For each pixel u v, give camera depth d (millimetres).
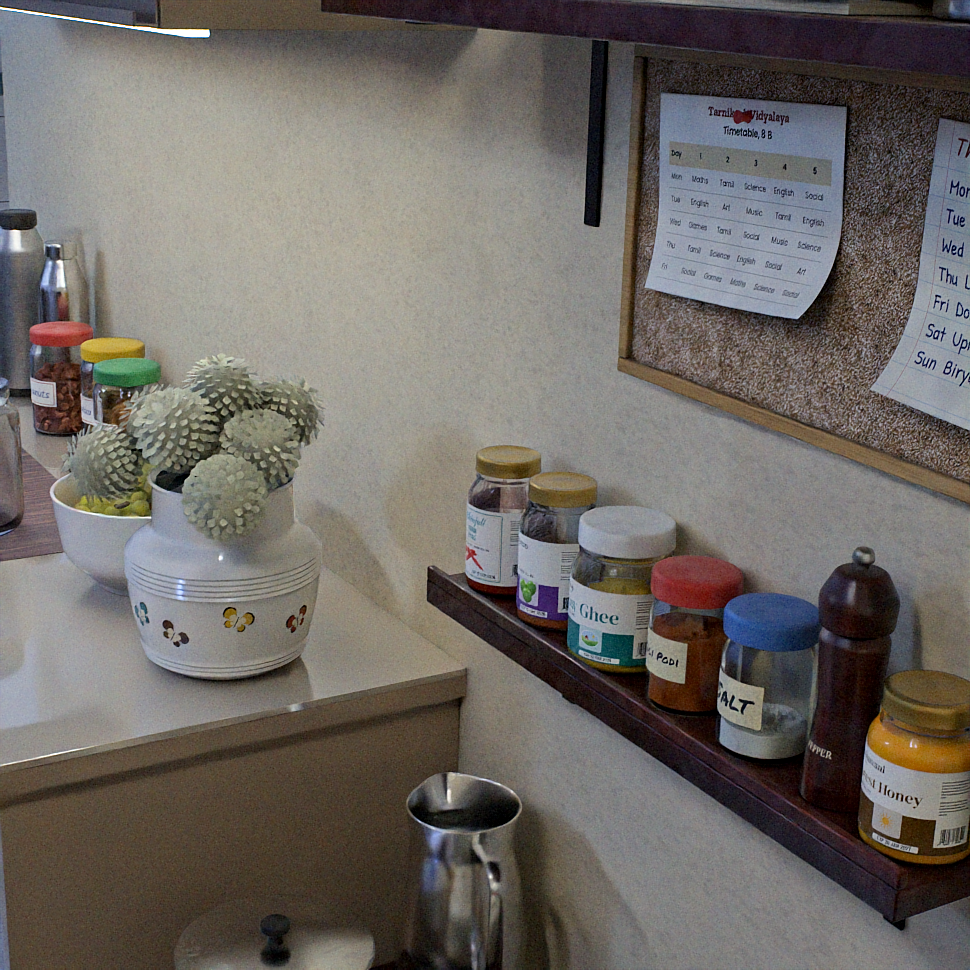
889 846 1025
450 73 1520
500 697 1589
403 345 1669
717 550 1267
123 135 2311
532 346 1459
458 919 1471
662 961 1405
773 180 1142
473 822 1555
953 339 1016
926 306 1034
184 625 1544
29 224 2505
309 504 1920
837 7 834
